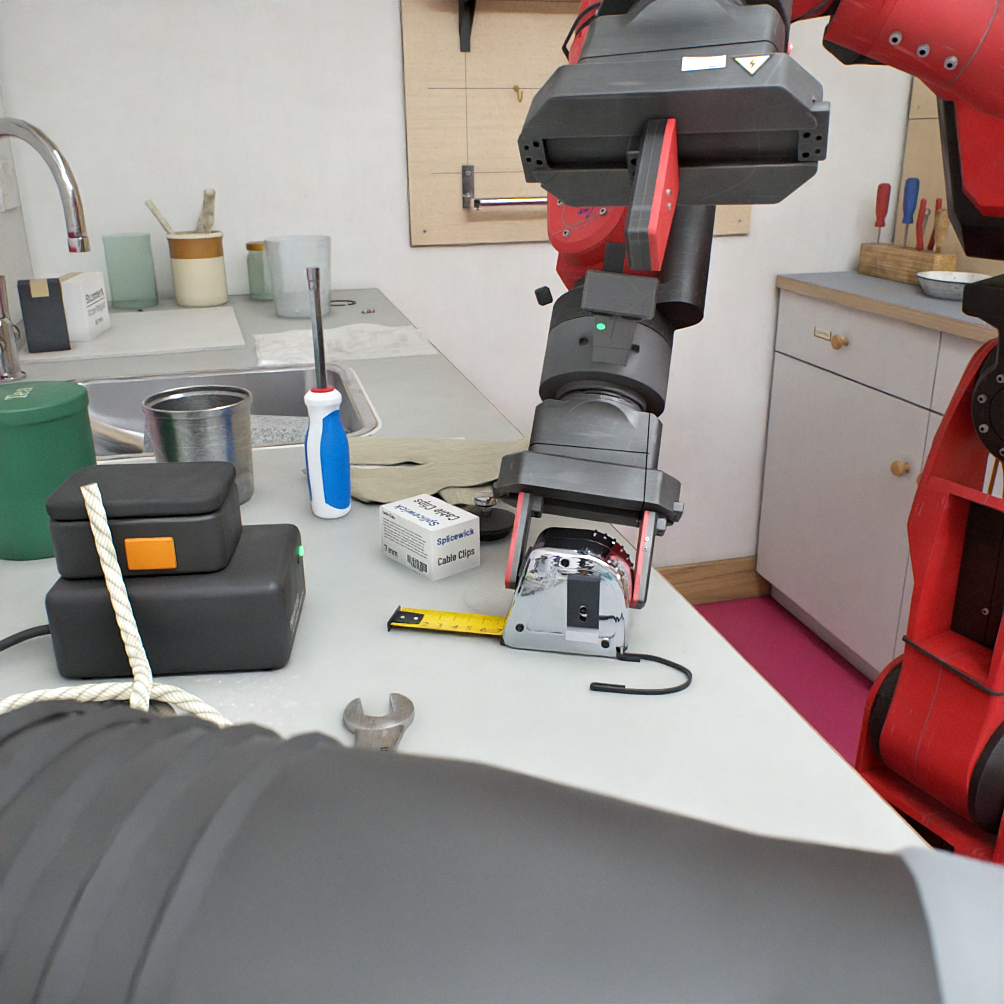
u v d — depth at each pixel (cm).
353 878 8.3
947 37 47.2
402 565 74.4
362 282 214.2
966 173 79.4
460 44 200.7
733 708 55.3
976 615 94.0
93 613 56.8
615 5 43.1
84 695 51.4
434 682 58.3
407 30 197.6
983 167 78.0
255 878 8.4
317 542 78.9
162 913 8.1
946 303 193.7
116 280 201.3
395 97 203.1
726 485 255.7
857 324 209.1
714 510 257.4
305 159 202.7
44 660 61.3
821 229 237.9
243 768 9.7
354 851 8.5
